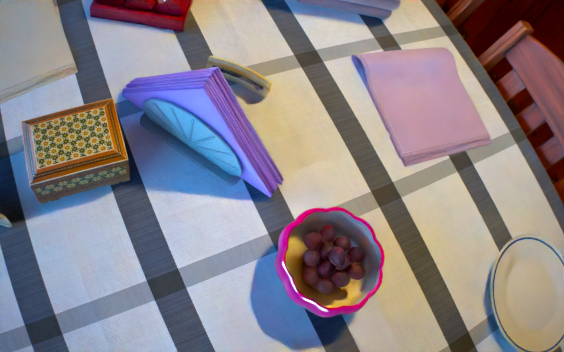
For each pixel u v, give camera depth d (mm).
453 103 757
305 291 564
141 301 527
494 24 1605
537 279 660
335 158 662
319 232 594
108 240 545
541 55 758
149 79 592
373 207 645
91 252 534
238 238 585
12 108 577
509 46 796
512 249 661
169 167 600
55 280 510
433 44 809
